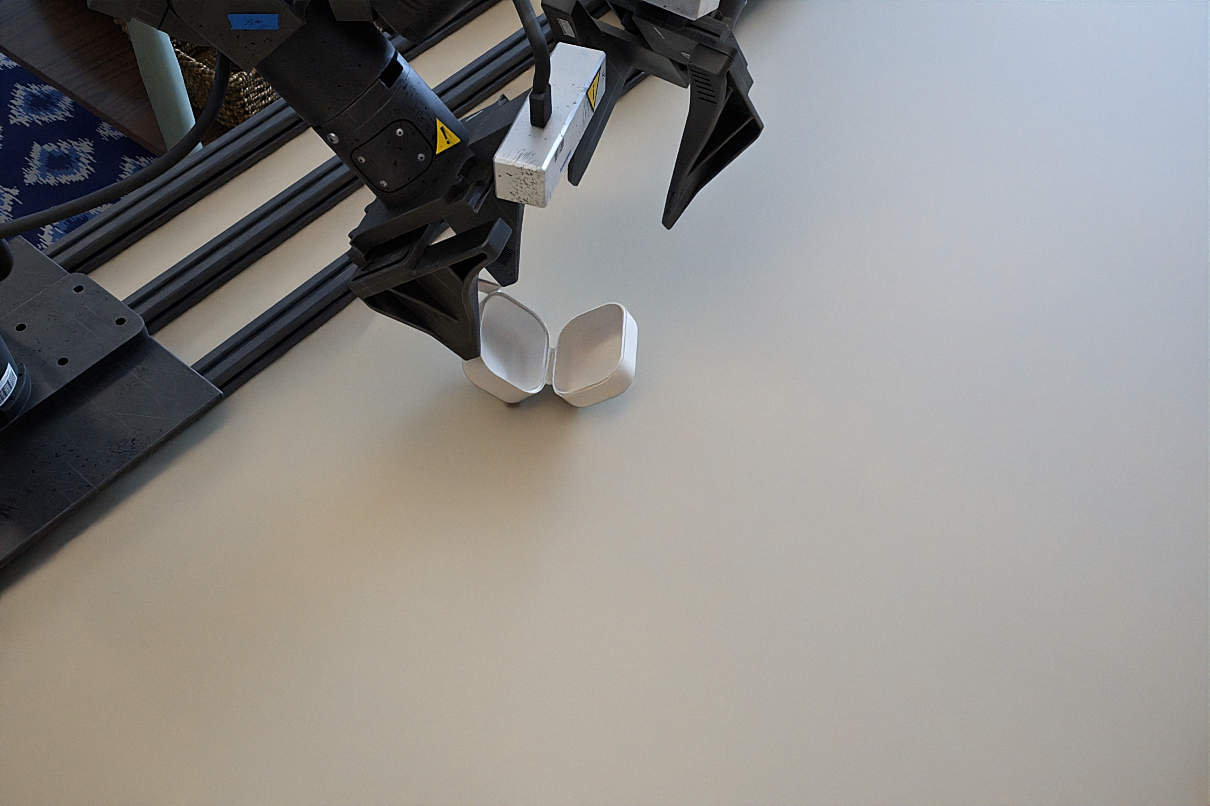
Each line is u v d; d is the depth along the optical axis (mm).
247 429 756
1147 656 669
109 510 720
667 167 898
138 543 707
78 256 817
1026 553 707
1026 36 993
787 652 669
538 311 814
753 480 736
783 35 992
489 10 1009
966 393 776
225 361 761
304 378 780
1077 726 645
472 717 646
